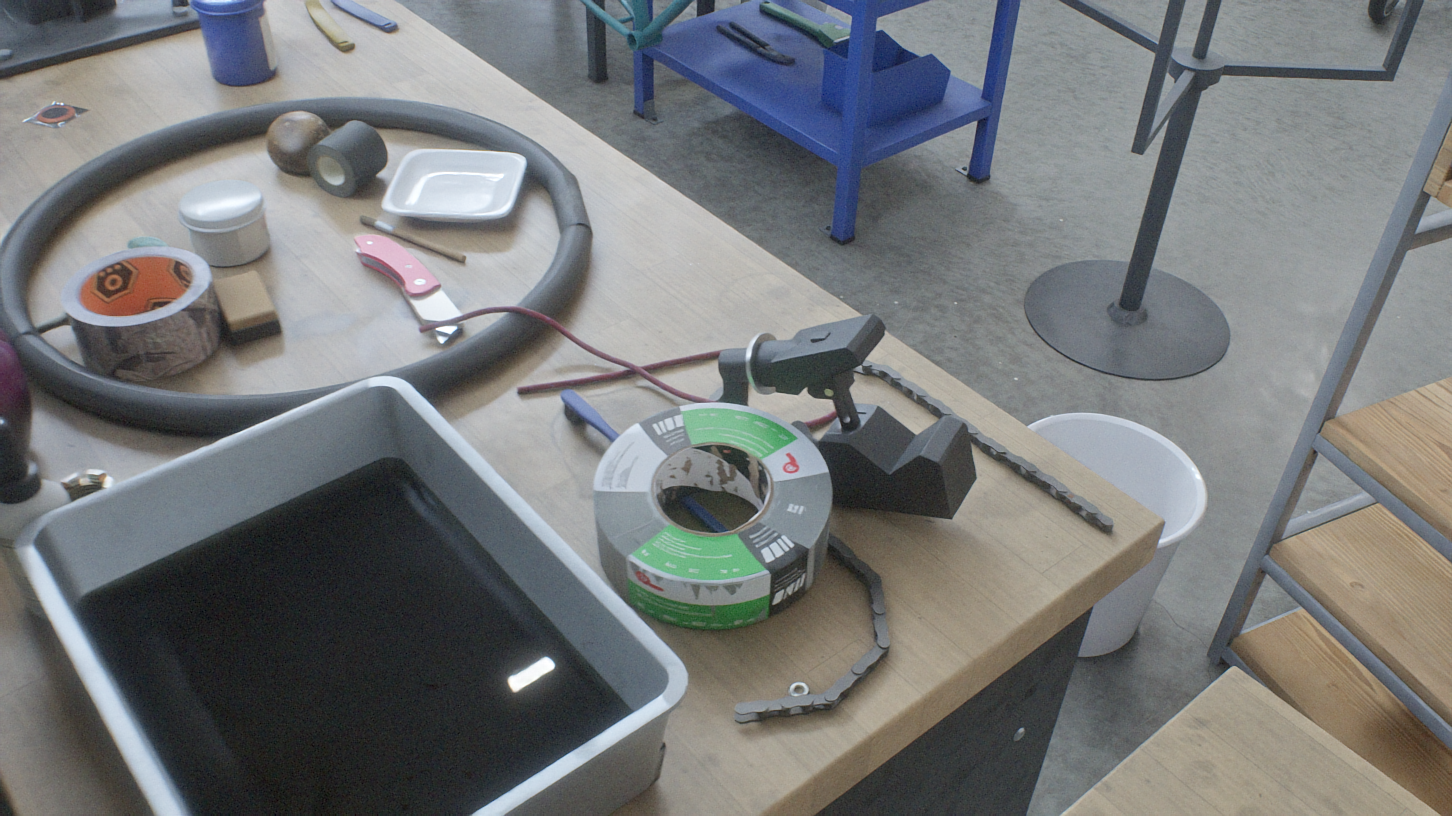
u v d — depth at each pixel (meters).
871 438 0.806
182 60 1.305
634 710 0.667
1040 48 3.483
